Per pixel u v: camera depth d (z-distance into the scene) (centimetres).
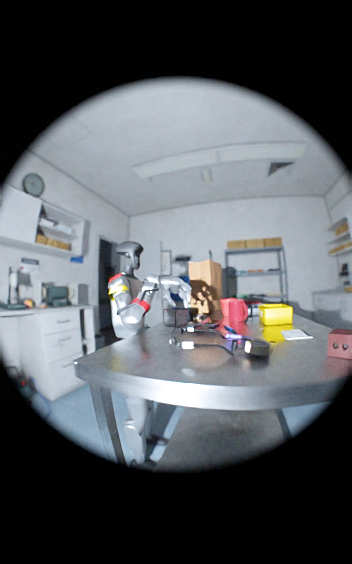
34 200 135.1
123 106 115.7
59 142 141.3
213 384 24.6
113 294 64.9
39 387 119.8
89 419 101.4
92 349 178.4
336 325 177.3
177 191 285.4
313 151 157.5
